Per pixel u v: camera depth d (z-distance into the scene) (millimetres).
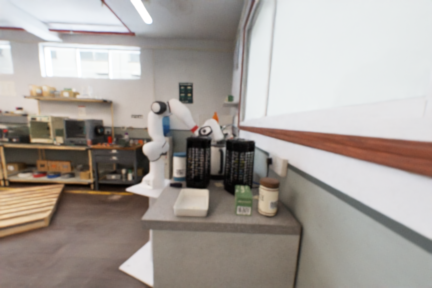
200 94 3391
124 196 2720
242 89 2115
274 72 1062
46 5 2432
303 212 623
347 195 427
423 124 280
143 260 1480
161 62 3298
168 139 3182
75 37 3228
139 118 3464
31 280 1273
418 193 282
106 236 1781
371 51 406
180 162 968
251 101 1824
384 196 336
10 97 3398
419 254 277
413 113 307
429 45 296
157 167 1335
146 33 3099
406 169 285
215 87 3371
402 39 339
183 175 988
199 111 3443
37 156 3585
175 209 631
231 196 827
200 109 3437
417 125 289
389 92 360
